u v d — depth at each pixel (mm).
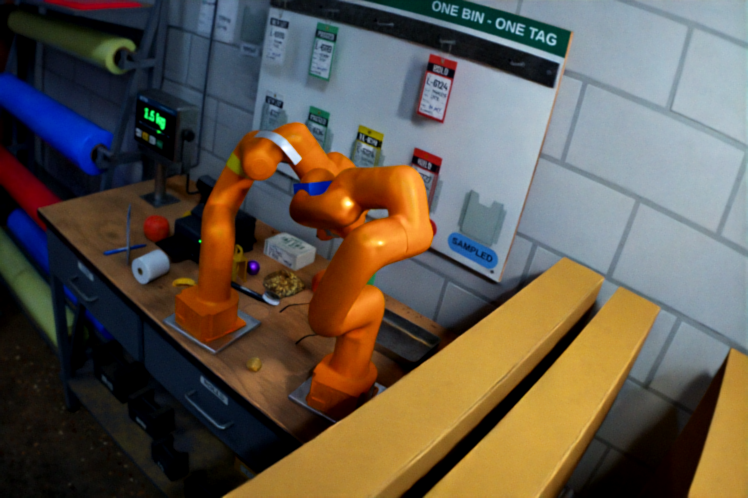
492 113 1399
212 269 1358
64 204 1886
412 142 1571
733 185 1080
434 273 1664
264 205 2040
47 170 3244
